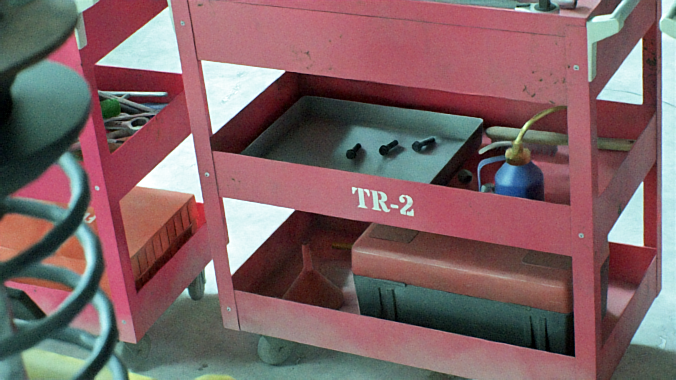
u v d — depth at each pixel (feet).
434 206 8.073
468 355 8.455
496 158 8.059
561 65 7.324
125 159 8.820
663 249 10.086
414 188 8.077
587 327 7.984
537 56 7.360
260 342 9.296
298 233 9.873
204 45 8.264
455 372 8.558
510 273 8.319
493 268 8.371
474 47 7.497
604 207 7.831
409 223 8.203
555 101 7.433
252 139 9.178
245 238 10.757
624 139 8.547
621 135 8.709
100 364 3.078
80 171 3.060
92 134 8.503
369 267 8.722
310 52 7.964
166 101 9.708
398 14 7.607
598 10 7.289
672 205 10.556
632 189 8.245
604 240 7.914
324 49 7.914
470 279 8.432
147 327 9.270
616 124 8.690
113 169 8.718
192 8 8.181
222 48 8.217
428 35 7.585
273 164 8.441
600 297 7.974
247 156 8.502
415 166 8.767
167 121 9.191
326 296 9.207
